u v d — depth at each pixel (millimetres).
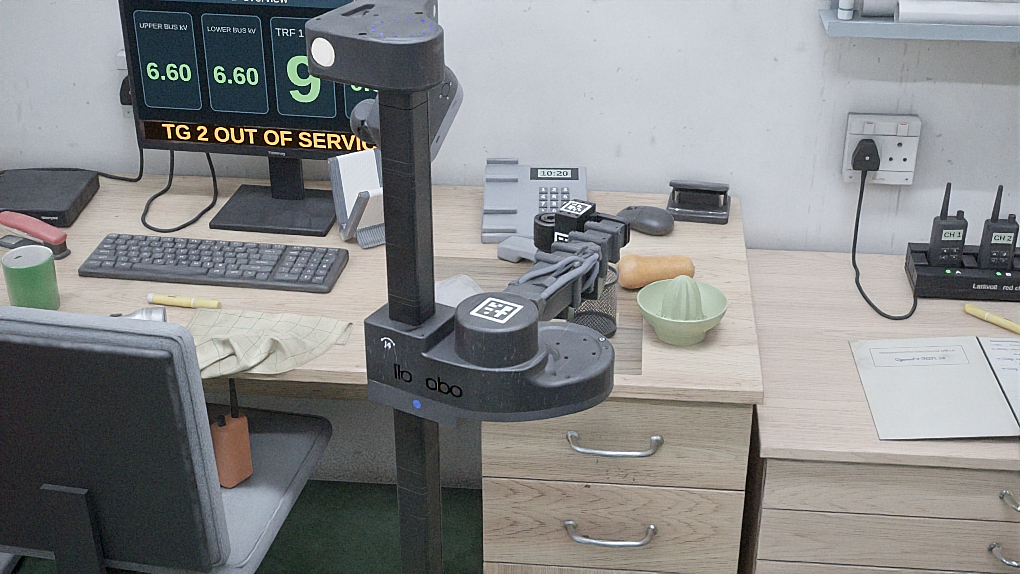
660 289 2157
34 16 2572
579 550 2172
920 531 2108
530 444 2086
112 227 2472
